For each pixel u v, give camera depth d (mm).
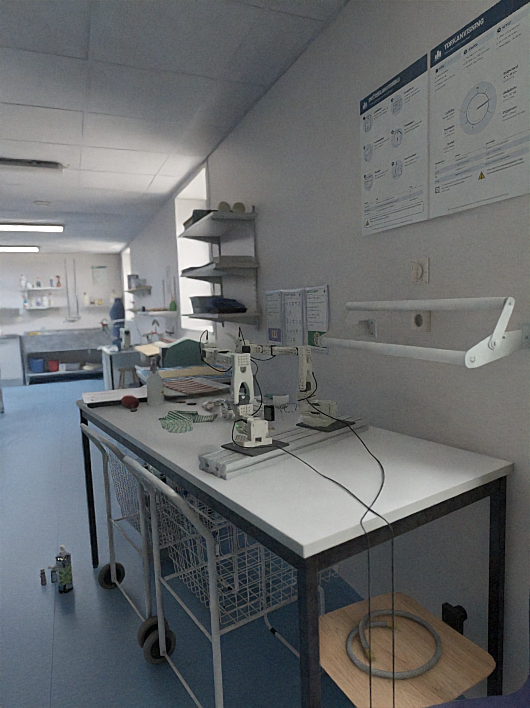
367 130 1726
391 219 1639
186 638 1887
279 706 1553
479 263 1311
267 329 2736
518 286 1203
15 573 2404
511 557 1286
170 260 5091
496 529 1265
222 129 3026
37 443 4778
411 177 1531
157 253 5760
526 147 1150
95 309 9454
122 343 6561
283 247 2465
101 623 1996
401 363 1653
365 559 1963
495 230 1254
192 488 1298
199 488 1260
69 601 2156
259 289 2814
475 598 1418
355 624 1322
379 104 1652
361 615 1357
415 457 1320
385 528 1010
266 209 2630
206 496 1228
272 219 2566
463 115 1319
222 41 2019
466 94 1304
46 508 3187
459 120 1333
